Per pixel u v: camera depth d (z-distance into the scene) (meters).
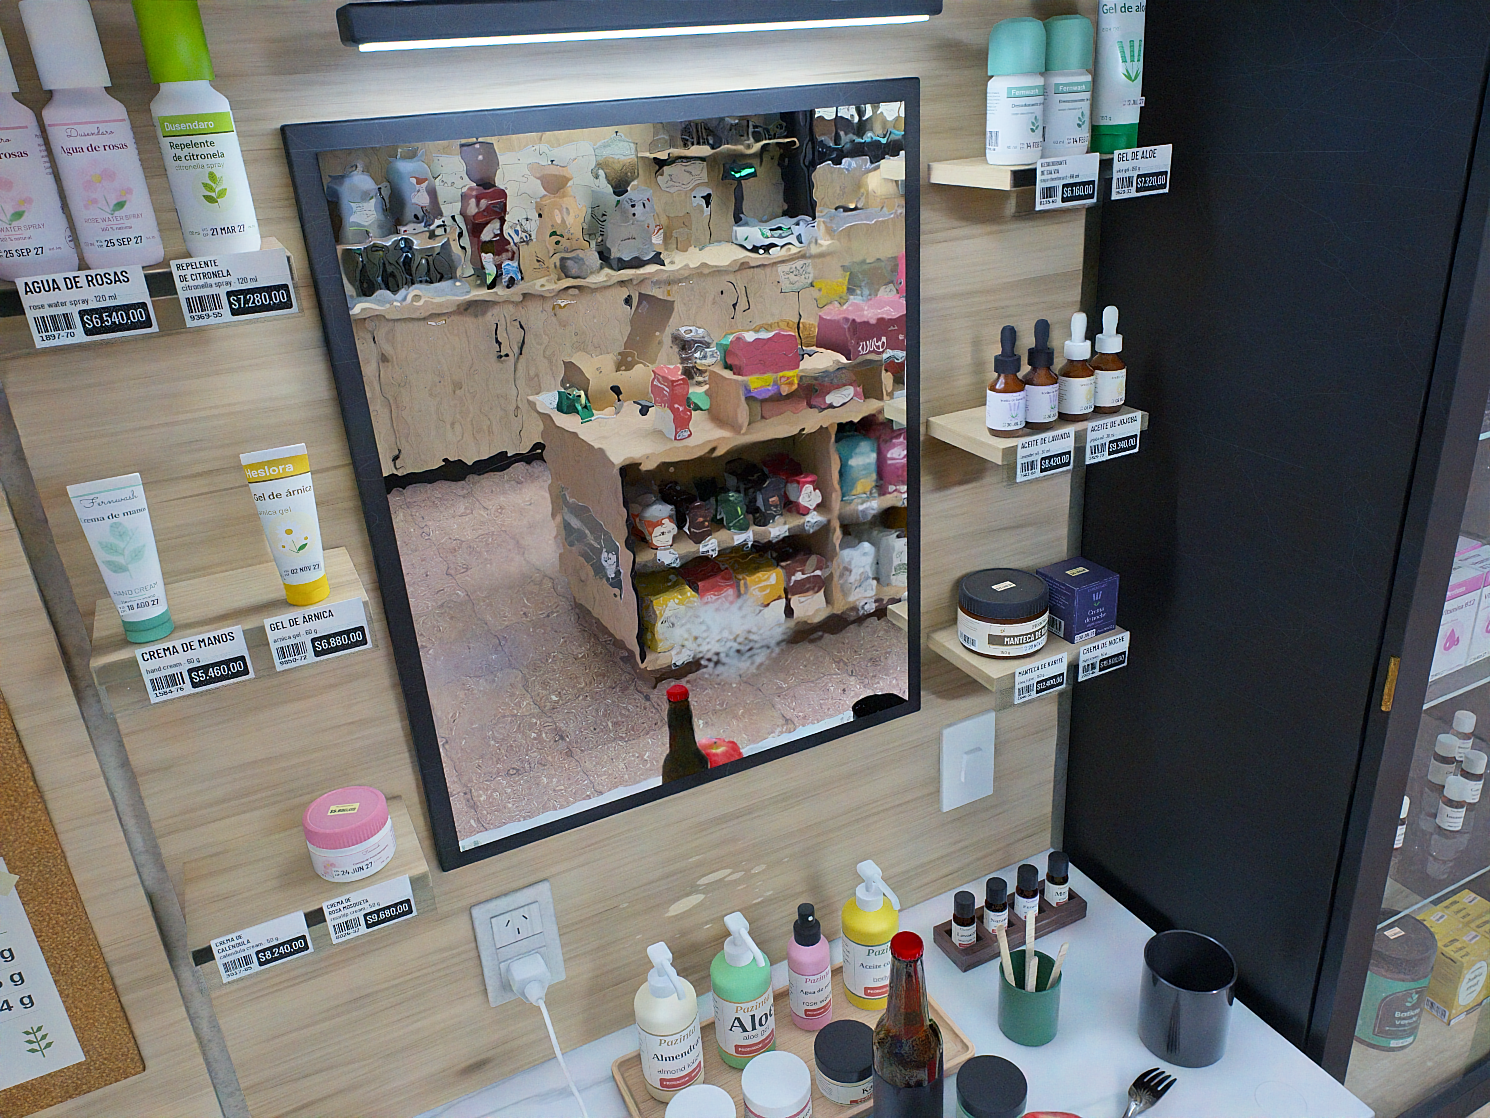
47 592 0.797
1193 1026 1.041
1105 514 1.171
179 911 0.921
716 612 1.008
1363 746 0.954
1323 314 0.889
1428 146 0.785
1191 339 1.014
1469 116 0.756
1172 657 1.131
